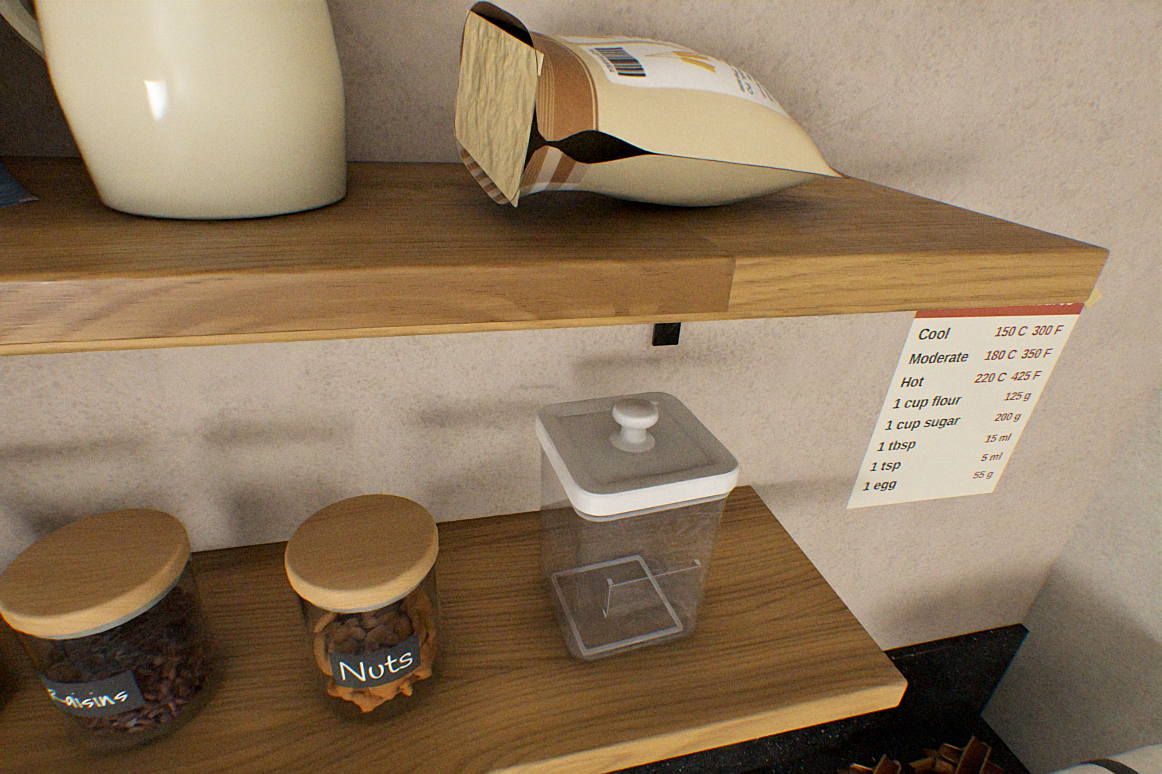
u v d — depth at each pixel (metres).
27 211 0.256
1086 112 0.533
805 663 0.455
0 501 0.463
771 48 0.444
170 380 0.451
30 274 0.191
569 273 0.233
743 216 0.318
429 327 0.230
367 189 0.330
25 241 0.220
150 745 0.379
